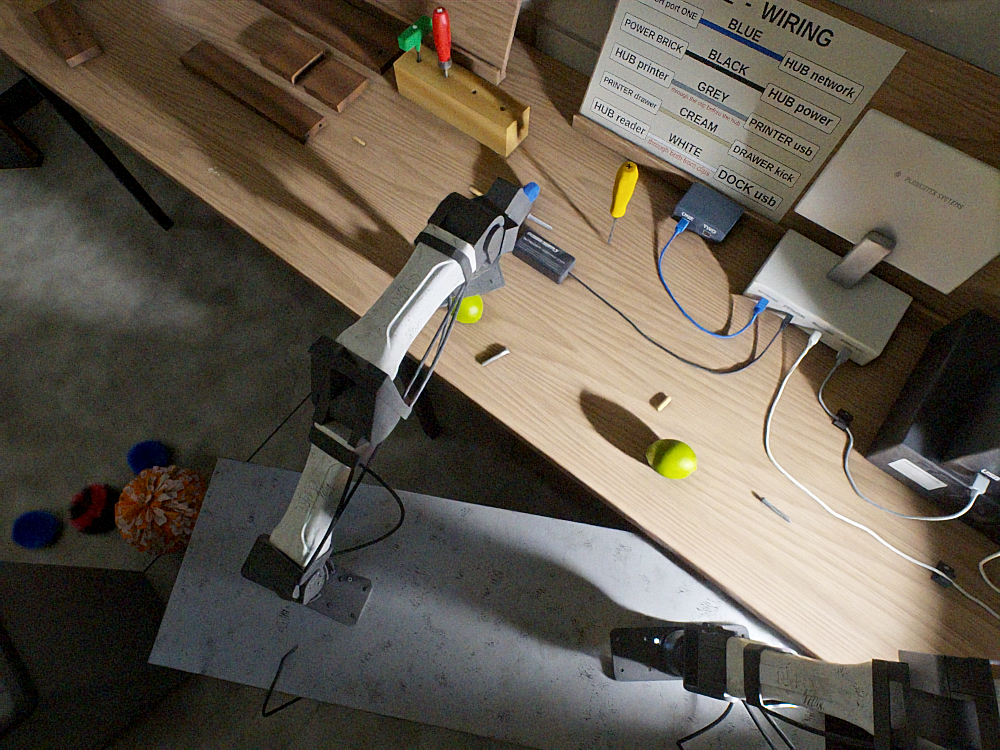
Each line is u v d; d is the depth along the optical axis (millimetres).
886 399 889
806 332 928
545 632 828
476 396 909
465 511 894
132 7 1258
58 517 1719
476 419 1794
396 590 855
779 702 641
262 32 1218
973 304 877
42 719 1048
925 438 775
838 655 764
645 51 951
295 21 1213
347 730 1498
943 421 782
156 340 1924
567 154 1078
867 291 902
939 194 743
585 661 813
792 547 815
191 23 1234
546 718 789
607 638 823
